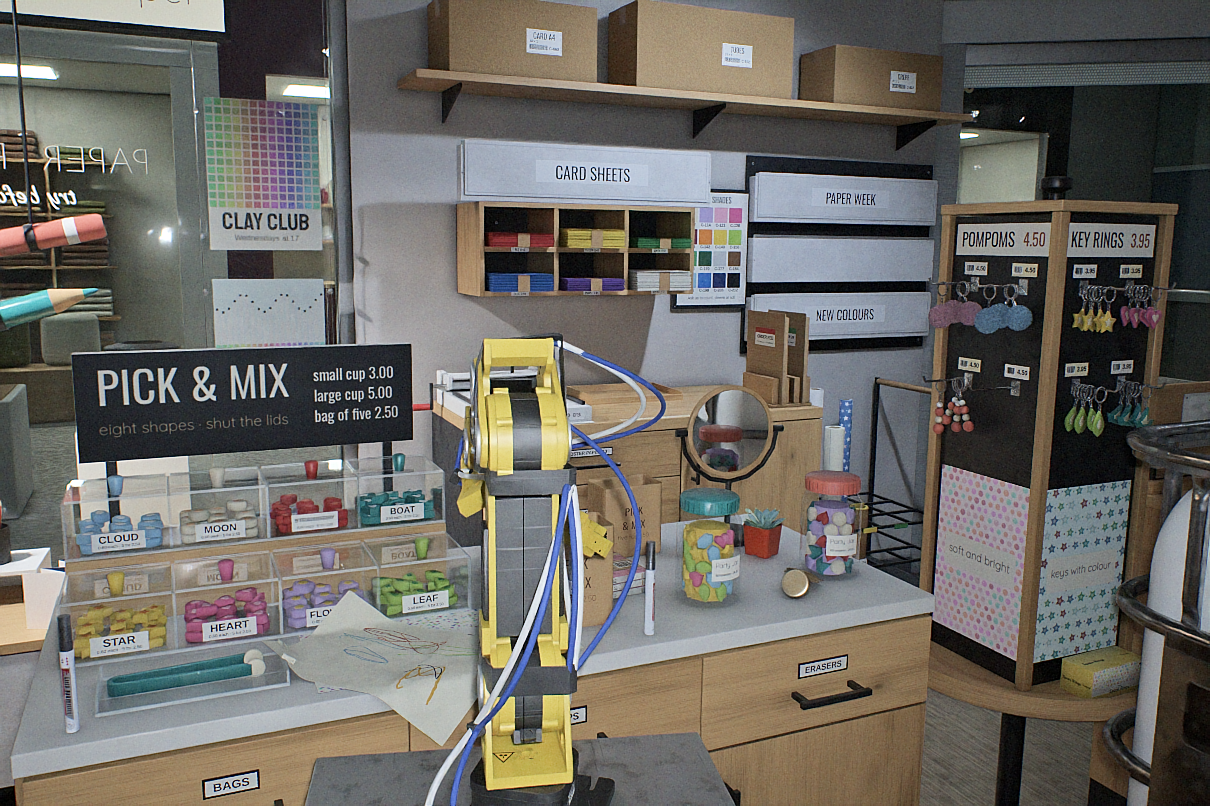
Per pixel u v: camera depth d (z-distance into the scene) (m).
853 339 4.051
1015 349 1.842
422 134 3.230
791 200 3.773
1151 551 2.334
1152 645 1.341
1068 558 1.868
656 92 3.265
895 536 4.318
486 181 3.055
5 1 2.631
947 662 1.982
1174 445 1.423
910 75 3.696
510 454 0.831
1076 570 1.882
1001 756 2.069
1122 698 1.778
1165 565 1.314
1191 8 3.832
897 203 3.981
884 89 3.659
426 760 1.045
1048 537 1.838
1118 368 1.849
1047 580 1.854
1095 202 1.738
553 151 3.129
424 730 1.236
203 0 2.823
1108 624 1.943
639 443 3.043
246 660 1.280
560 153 3.139
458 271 3.317
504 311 3.434
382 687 1.236
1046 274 1.768
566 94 3.256
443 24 3.009
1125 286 1.700
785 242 3.795
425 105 3.221
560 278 3.232
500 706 0.801
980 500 1.941
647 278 3.292
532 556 0.879
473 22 2.995
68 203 2.894
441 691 1.251
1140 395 1.885
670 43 3.274
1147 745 1.349
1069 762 2.774
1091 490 1.867
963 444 1.976
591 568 1.432
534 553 0.879
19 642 2.420
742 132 3.715
